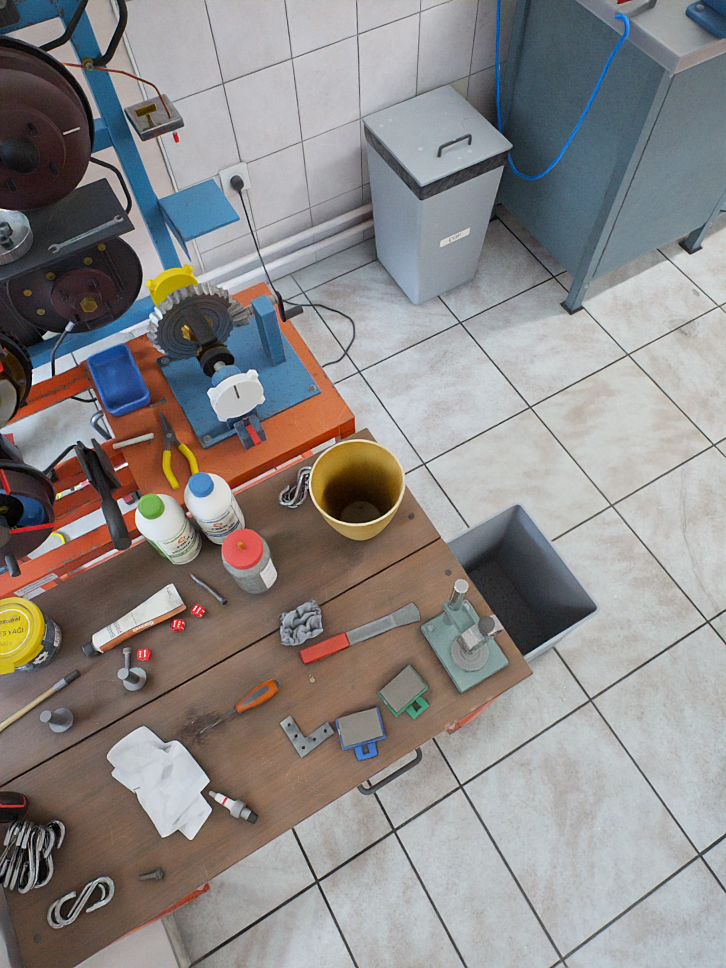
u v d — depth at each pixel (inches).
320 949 56.64
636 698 65.35
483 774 62.54
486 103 85.46
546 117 75.24
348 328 87.10
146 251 76.52
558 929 56.92
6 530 39.29
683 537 72.87
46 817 37.02
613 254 80.72
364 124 74.31
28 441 80.29
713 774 62.13
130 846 36.28
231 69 64.81
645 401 80.99
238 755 38.26
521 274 90.71
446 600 38.04
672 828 60.18
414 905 57.94
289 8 63.05
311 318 88.00
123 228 47.90
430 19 71.69
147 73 61.07
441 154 70.56
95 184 50.08
